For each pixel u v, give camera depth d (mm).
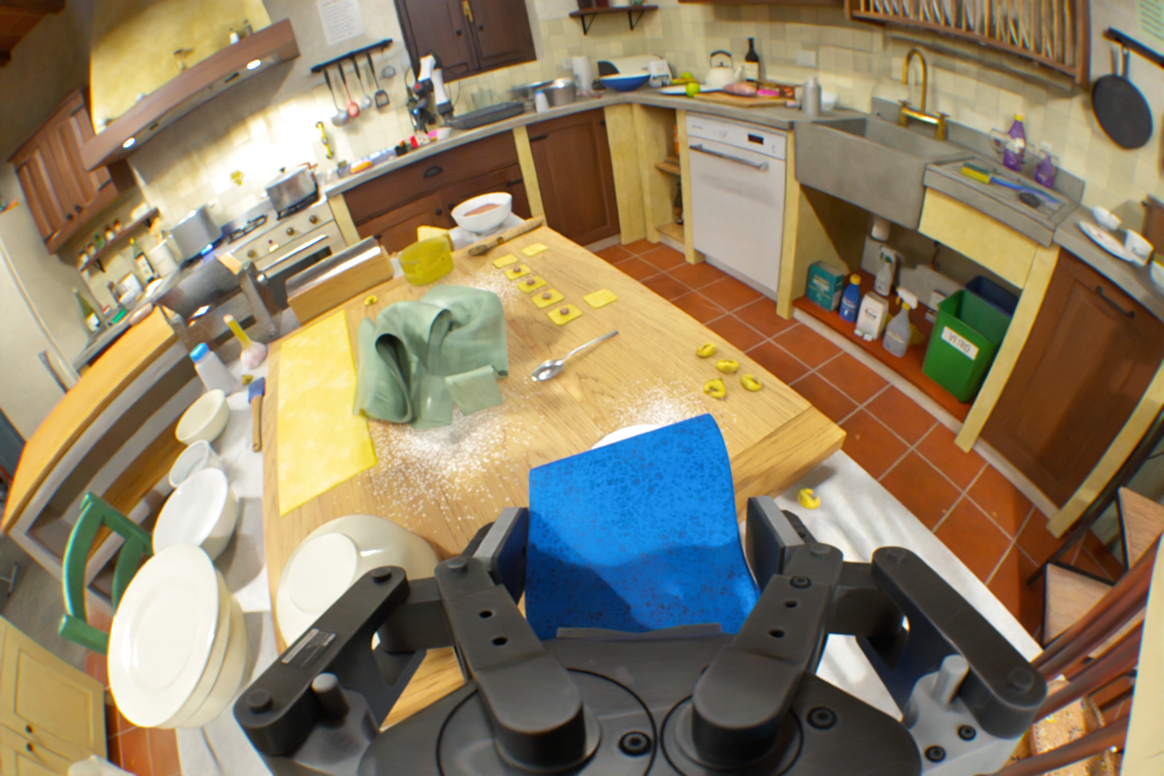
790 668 56
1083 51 410
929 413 1499
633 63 2226
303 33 1481
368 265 840
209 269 643
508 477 456
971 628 62
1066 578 825
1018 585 988
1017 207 787
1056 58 566
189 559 342
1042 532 1066
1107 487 876
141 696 243
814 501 401
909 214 1146
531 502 150
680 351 546
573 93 2000
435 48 1967
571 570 135
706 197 2023
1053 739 126
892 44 1172
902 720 61
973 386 1305
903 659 75
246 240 1640
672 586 125
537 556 140
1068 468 939
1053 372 905
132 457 1144
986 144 1087
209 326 737
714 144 1772
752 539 136
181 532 469
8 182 736
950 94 1105
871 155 1143
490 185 2075
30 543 662
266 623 397
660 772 50
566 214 2380
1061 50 556
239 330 714
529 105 2215
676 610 122
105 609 941
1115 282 588
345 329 726
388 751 54
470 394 495
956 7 755
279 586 344
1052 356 892
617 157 2292
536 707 54
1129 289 552
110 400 847
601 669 72
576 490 148
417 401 505
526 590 136
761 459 424
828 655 314
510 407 524
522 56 2234
